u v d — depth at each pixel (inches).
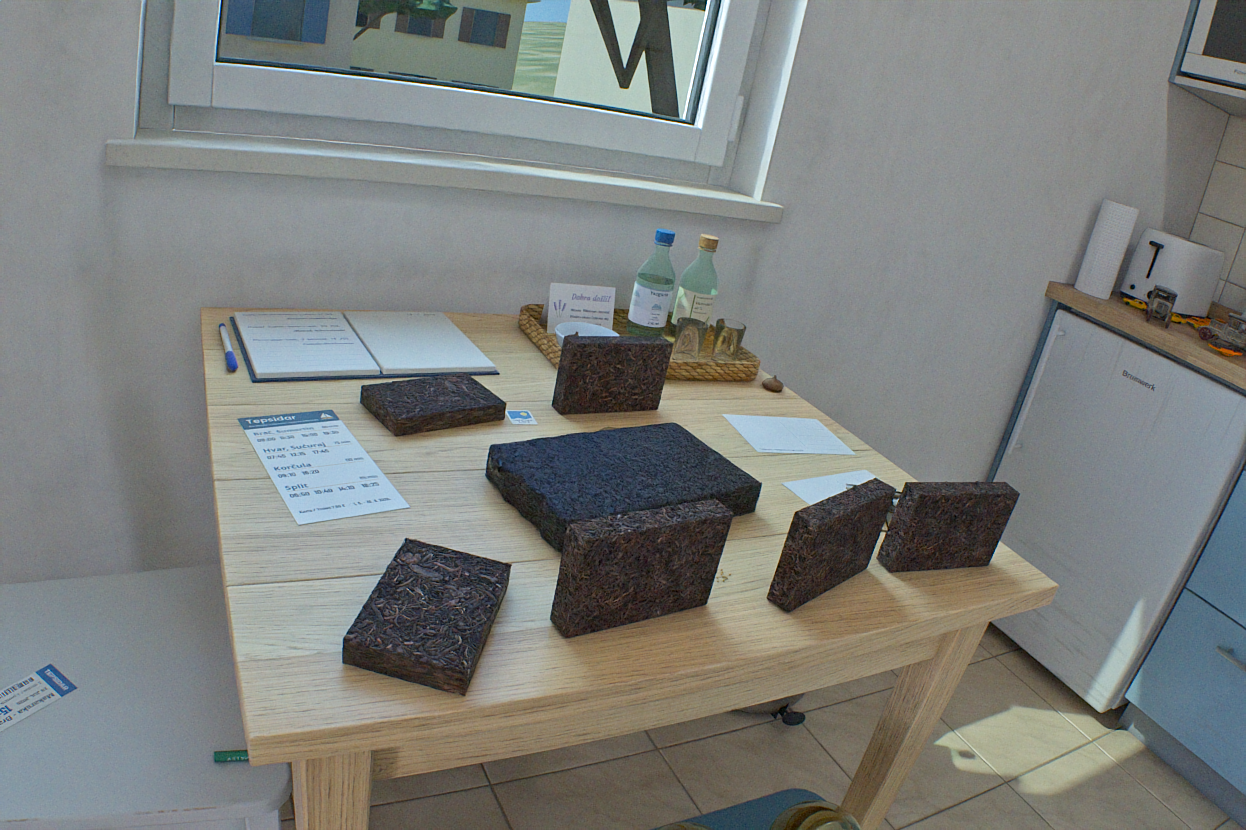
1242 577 61.16
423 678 22.06
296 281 46.44
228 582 24.12
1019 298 75.15
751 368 49.12
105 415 44.49
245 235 44.02
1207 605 63.83
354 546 27.26
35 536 45.29
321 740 20.01
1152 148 75.30
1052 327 76.61
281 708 20.20
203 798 29.34
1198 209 83.67
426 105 48.26
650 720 28.72
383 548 27.52
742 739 64.35
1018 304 75.45
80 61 36.39
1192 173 80.31
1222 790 63.53
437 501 30.91
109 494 46.47
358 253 47.37
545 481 31.04
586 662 24.44
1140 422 68.68
